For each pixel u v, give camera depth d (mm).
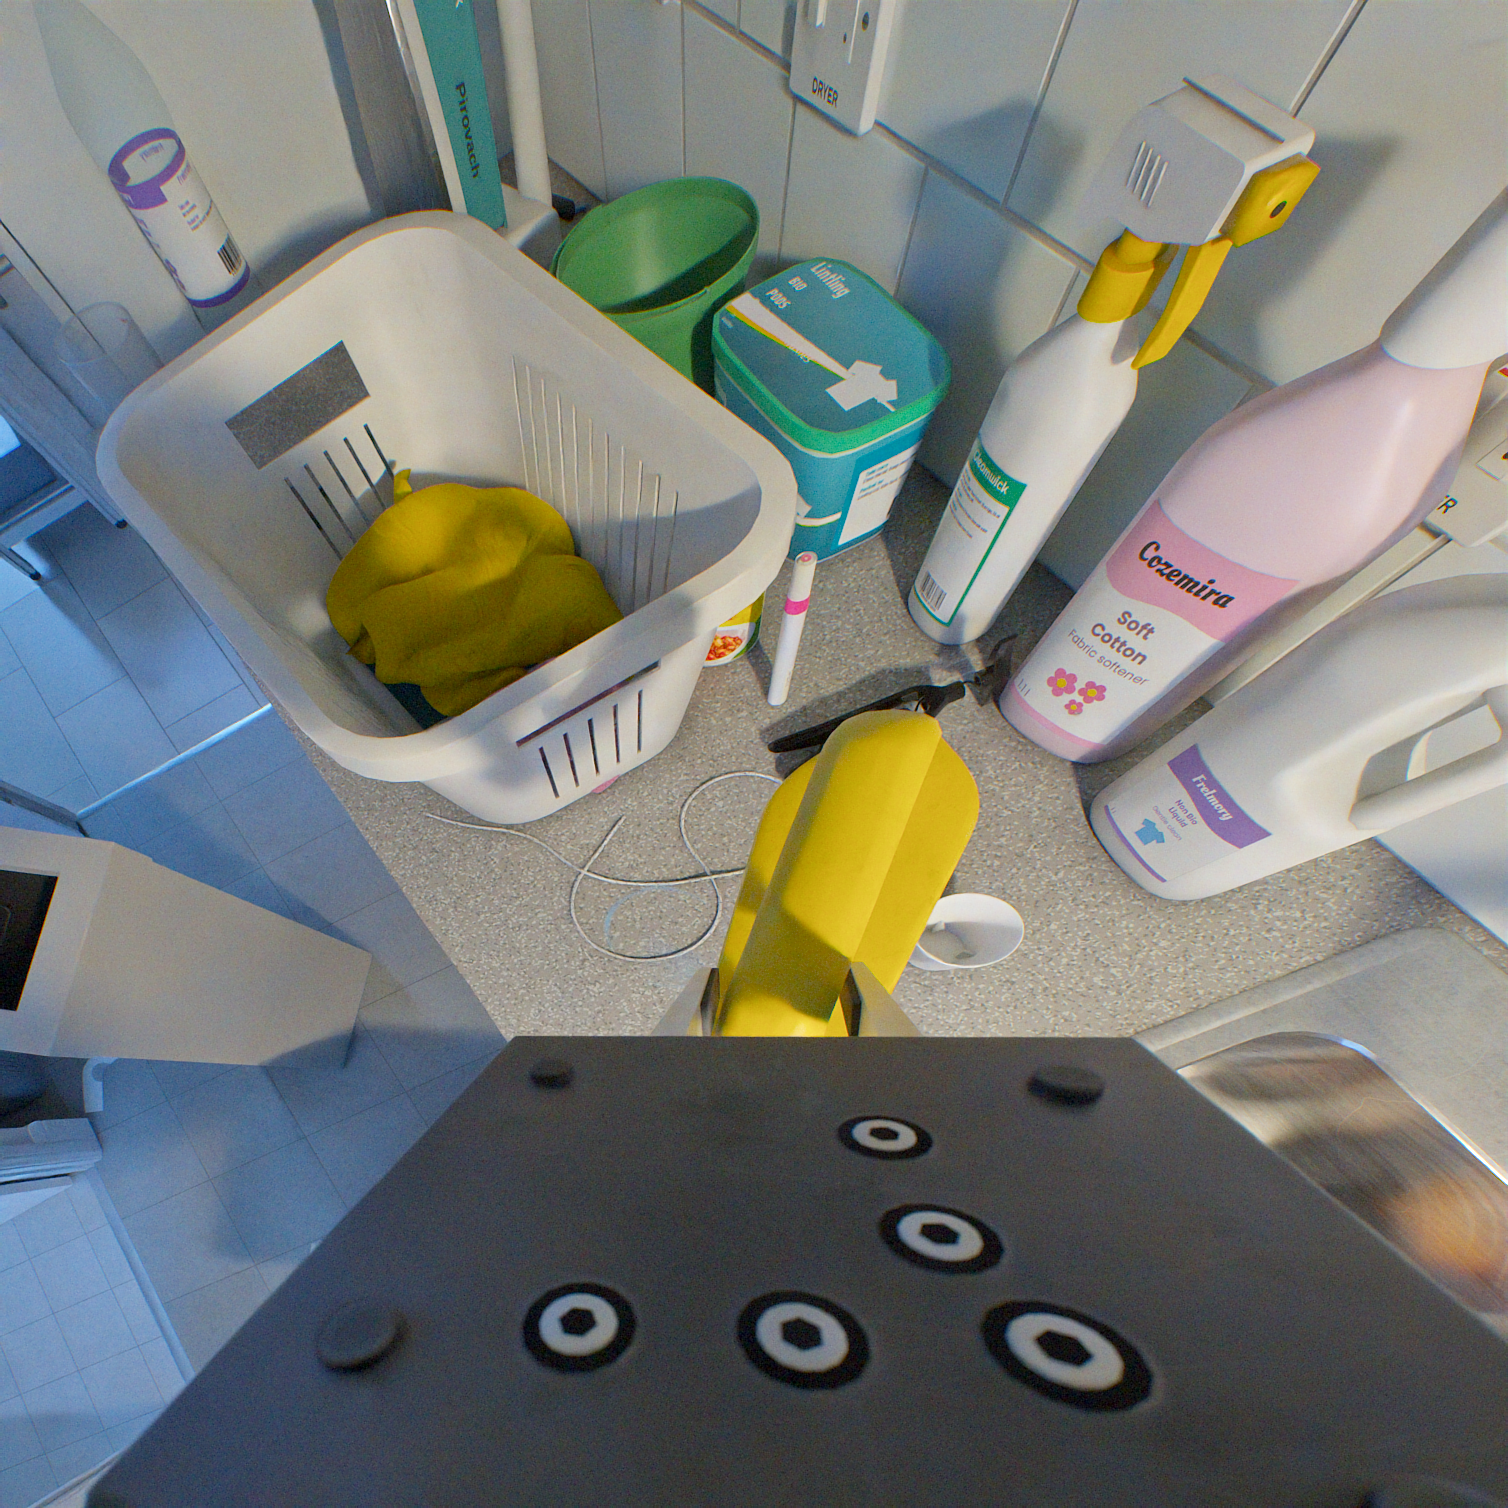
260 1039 1229
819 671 507
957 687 444
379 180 553
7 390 948
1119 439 391
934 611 469
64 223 583
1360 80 250
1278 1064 459
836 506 464
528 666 558
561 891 528
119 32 507
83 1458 1549
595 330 356
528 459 475
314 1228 1502
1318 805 320
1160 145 249
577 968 517
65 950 841
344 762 368
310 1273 52
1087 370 311
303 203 627
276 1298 50
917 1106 64
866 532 501
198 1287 1545
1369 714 274
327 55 554
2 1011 834
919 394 402
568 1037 93
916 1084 68
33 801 1699
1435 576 318
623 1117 70
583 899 523
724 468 339
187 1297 1548
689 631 338
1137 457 389
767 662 517
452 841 556
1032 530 385
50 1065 1727
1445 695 255
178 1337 1538
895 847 147
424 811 565
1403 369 229
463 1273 50
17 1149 1460
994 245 381
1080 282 359
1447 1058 390
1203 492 289
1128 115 305
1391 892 409
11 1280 1661
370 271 413
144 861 904
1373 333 287
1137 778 399
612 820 527
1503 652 236
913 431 423
